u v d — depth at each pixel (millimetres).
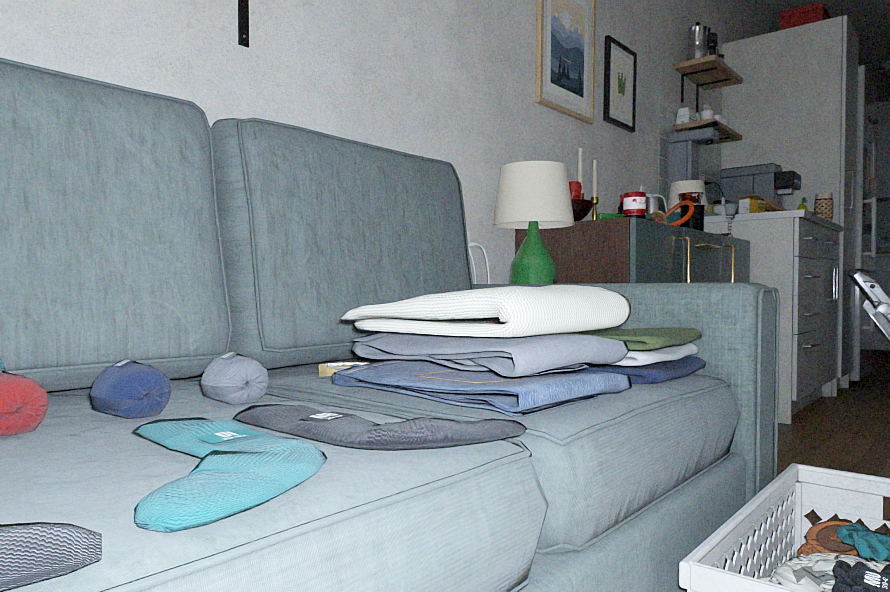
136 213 844
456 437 539
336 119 1552
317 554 391
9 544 305
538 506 565
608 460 676
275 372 1067
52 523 335
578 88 2426
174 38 1242
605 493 667
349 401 833
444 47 1853
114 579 314
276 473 425
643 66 2908
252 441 521
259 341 977
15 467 496
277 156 1029
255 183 996
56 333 748
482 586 517
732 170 3458
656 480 784
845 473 1092
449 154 1878
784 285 2710
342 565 401
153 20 1211
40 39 1068
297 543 383
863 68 3643
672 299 1133
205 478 406
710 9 3580
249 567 357
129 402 657
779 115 3556
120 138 843
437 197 1323
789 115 3524
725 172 3481
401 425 571
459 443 540
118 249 820
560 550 649
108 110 837
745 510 903
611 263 1920
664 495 820
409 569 439
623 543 697
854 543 813
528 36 2186
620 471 687
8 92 750
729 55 3720
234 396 742
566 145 2393
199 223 911
